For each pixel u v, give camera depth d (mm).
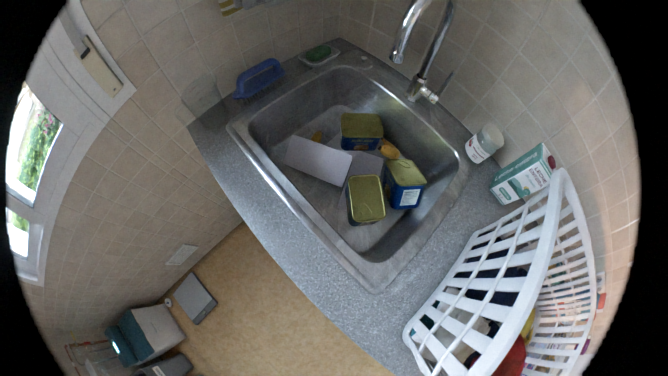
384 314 331
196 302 1060
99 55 126
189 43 300
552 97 185
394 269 358
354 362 978
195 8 237
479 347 116
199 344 967
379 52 542
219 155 438
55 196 154
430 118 480
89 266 353
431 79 471
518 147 354
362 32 522
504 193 372
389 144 609
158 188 534
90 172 263
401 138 589
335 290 348
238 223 1255
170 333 852
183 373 731
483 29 237
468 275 329
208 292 1099
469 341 139
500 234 254
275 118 539
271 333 1044
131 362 454
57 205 167
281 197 403
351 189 499
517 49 200
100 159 280
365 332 319
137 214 508
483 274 300
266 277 1169
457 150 449
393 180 486
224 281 1146
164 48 260
